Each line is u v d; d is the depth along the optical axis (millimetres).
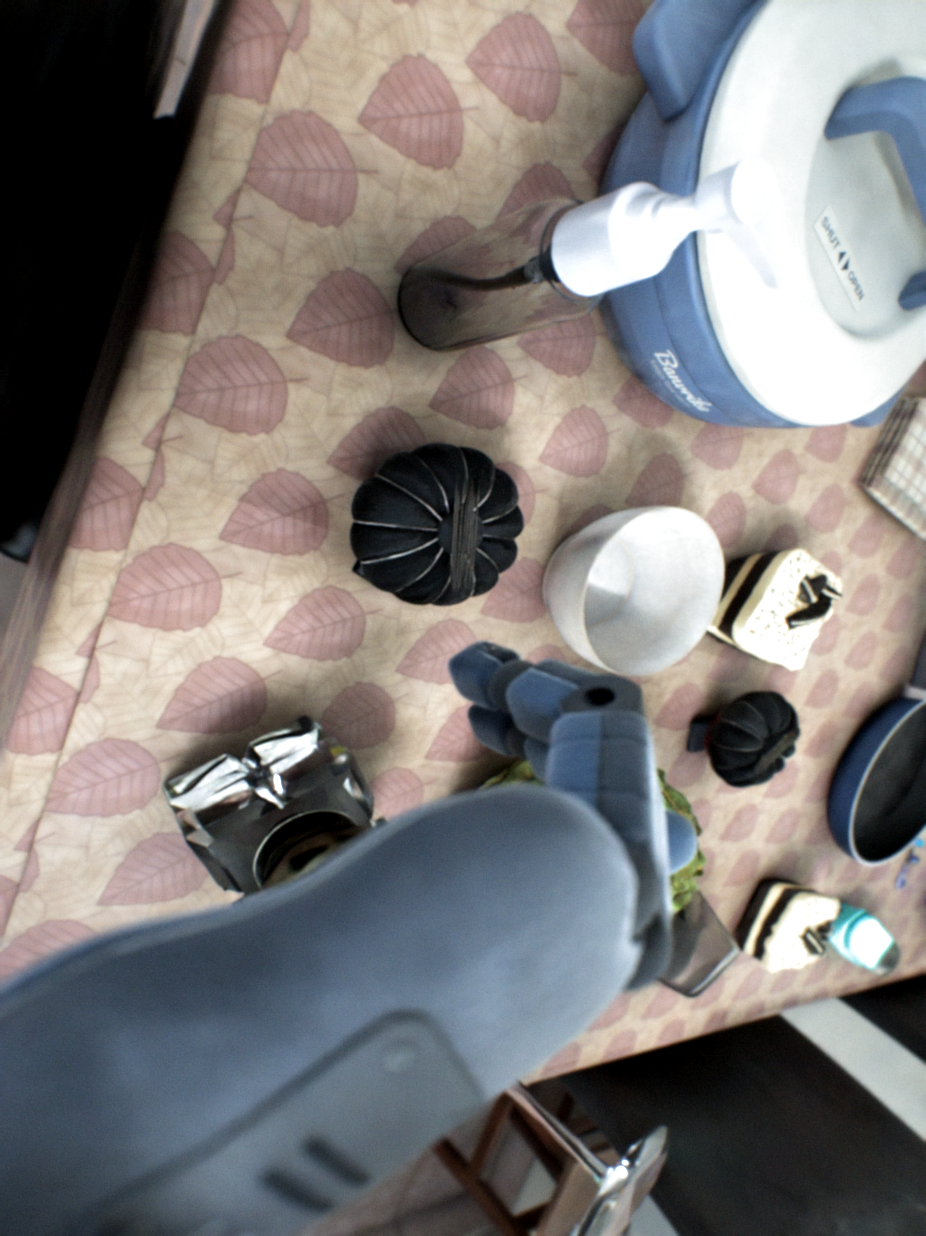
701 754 478
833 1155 628
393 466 256
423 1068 78
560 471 341
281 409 261
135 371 235
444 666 338
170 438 245
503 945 79
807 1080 726
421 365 286
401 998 75
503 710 155
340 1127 74
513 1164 1808
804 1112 672
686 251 257
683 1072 662
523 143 281
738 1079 684
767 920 561
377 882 79
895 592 557
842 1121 681
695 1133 588
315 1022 72
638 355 312
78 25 189
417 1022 75
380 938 76
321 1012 73
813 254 271
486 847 81
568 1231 1335
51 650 246
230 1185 69
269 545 274
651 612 378
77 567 243
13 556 490
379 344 274
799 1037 801
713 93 241
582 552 311
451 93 261
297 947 75
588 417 340
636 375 335
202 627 270
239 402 253
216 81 226
